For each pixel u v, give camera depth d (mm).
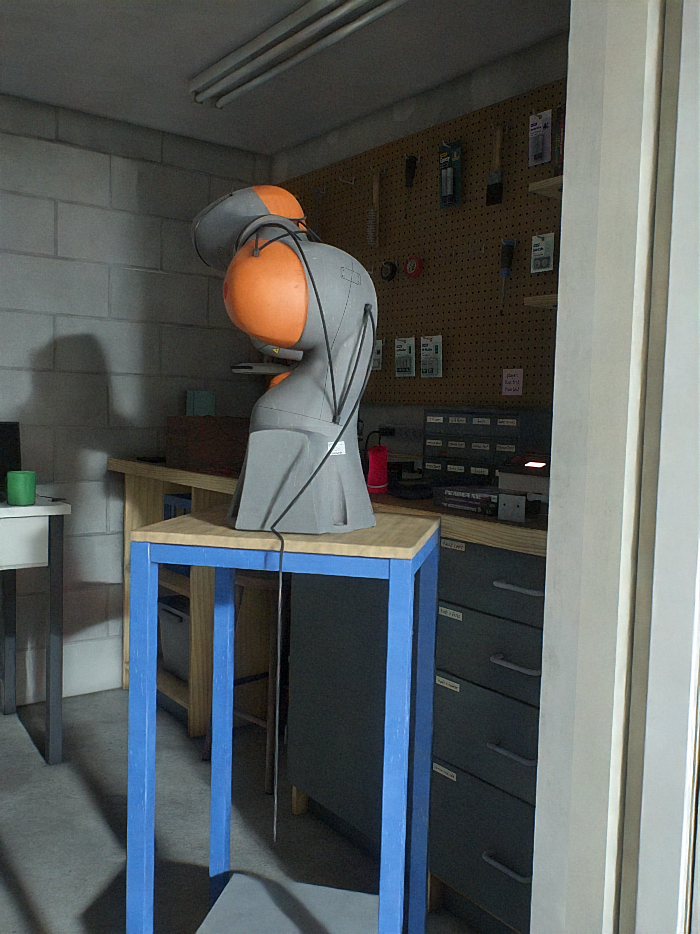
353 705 2042
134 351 3232
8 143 2910
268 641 2970
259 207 1615
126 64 2612
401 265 2833
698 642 1022
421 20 2263
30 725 2881
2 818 2236
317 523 1218
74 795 2378
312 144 3283
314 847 2133
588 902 1130
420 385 2766
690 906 1050
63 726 2881
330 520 1254
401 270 2833
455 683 1755
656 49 1053
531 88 2402
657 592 1057
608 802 1102
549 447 2295
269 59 2364
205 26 2335
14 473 2451
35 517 2479
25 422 3008
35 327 3006
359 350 1284
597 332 1104
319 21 2149
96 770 2544
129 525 3234
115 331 3182
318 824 2251
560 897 1168
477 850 1712
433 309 2710
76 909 1845
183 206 3311
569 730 1151
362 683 2011
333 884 1969
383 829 1169
